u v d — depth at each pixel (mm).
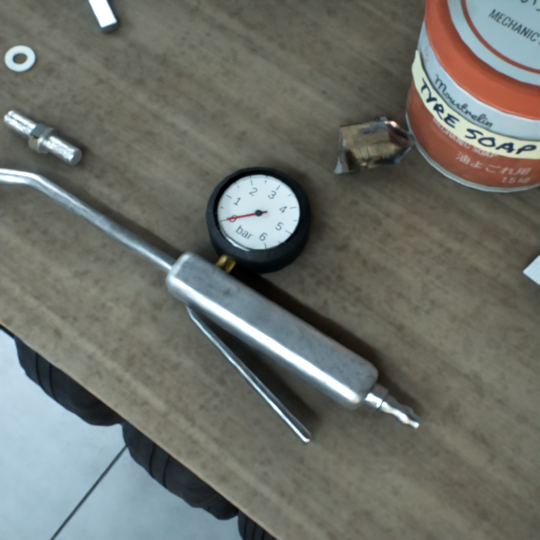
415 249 472
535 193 486
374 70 520
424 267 468
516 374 444
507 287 463
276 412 416
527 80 385
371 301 460
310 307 459
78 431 1708
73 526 1637
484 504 418
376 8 538
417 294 462
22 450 1694
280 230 451
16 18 535
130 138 501
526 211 482
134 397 439
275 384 442
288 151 498
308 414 436
